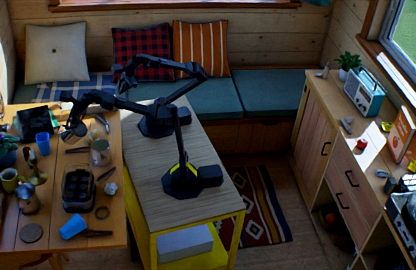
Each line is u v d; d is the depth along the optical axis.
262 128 3.091
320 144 2.648
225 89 3.101
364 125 2.387
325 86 2.635
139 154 2.312
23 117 2.273
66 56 2.943
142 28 3.086
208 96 3.032
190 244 2.395
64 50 2.939
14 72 2.978
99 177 2.028
